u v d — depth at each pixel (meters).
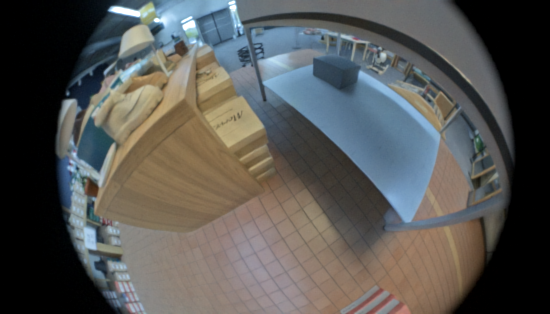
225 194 0.614
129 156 0.171
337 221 0.752
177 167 0.315
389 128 0.791
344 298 0.456
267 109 1.315
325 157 0.988
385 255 0.561
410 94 1.170
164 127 0.212
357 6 0.145
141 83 0.229
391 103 0.931
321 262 0.631
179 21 2.577
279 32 4.182
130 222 0.271
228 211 0.821
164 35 2.644
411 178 0.589
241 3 0.417
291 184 0.911
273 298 0.516
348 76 0.955
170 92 0.249
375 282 0.469
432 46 0.075
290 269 0.629
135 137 0.180
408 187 0.567
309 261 0.644
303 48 2.381
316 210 0.806
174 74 0.377
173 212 0.453
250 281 0.589
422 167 0.604
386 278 0.459
